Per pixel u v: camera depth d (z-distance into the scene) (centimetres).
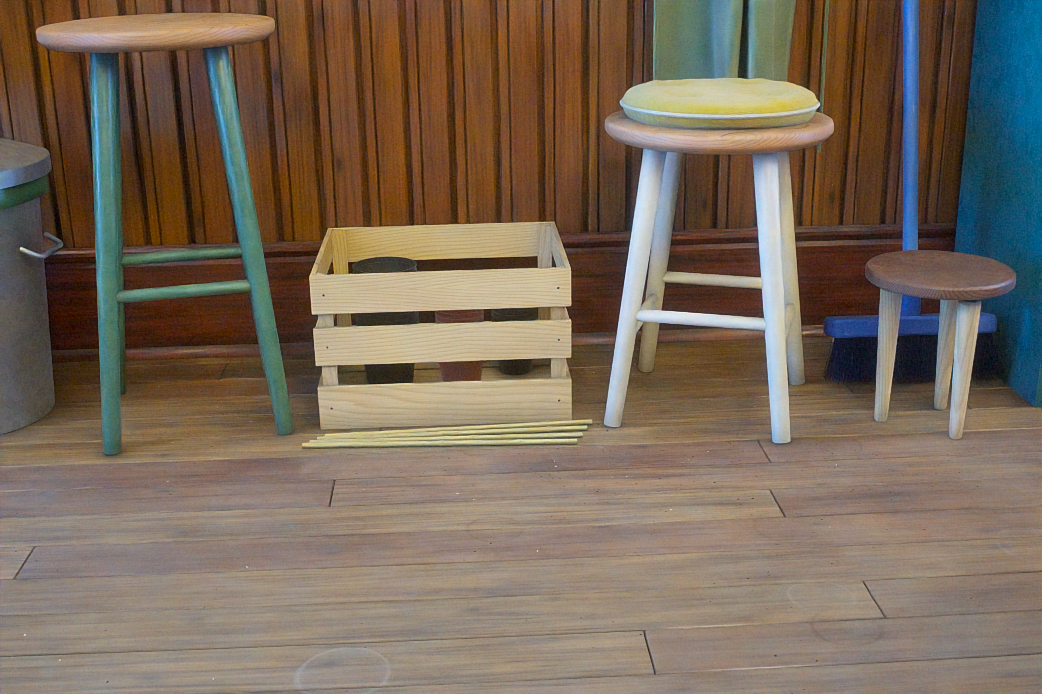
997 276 174.5
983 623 133.6
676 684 124.2
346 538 154.7
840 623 134.3
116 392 177.9
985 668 125.6
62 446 183.2
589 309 222.5
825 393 198.7
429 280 181.1
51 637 133.8
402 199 214.9
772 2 193.9
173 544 153.8
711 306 223.6
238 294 217.9
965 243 215.8
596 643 131.5
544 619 136.1
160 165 210.5
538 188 215.8
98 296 174.4
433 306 182.4
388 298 181.6
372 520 159.3
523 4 205.3
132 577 146.1
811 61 211.3
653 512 160.2
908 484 166.7
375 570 147.0
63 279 215.3
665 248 198.5
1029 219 190.9
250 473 173.4
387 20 204.9
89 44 161.4
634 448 179.5
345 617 137.1
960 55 212.1
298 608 139.0
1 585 144.6
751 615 136.1
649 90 176.8
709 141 165.8
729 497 164.0
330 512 161.6
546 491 166.6
